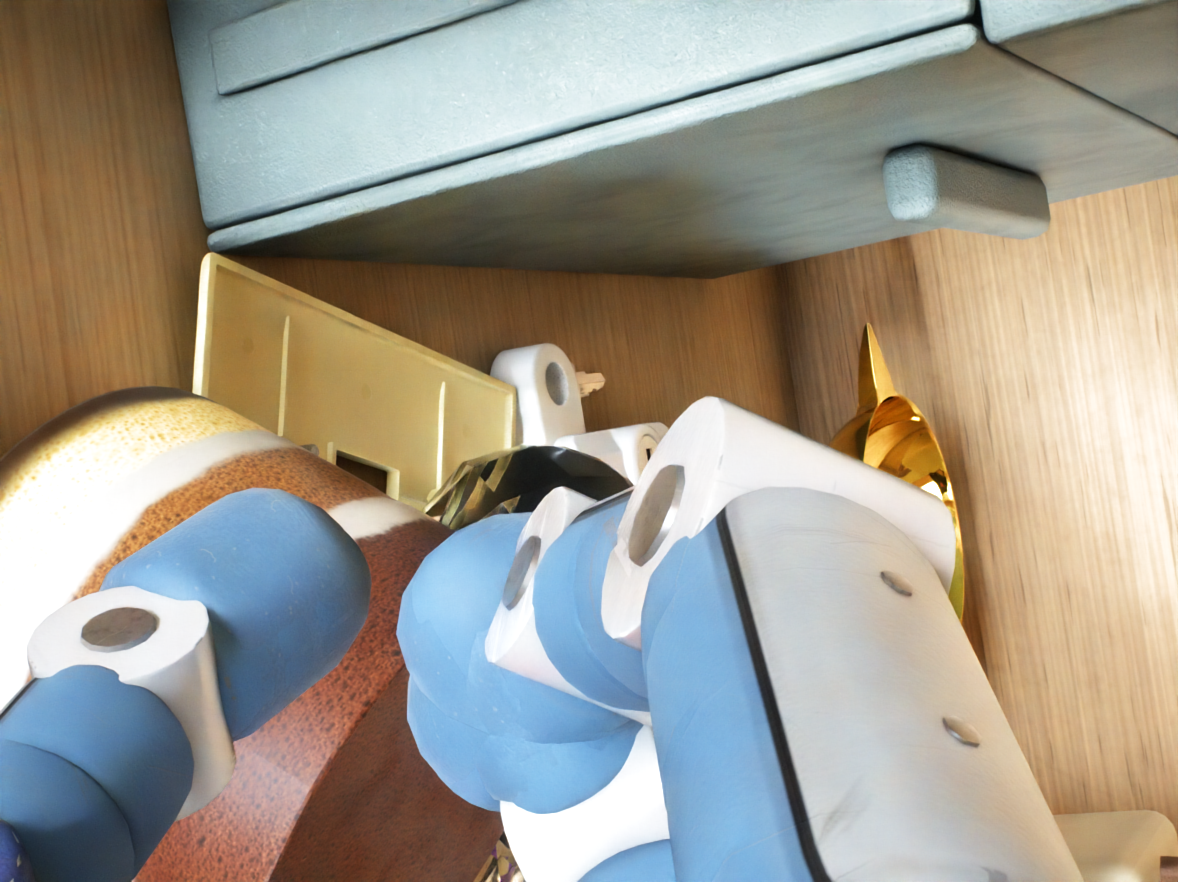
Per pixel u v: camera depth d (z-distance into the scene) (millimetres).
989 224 430
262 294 387
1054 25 295
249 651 164
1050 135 412
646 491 123
